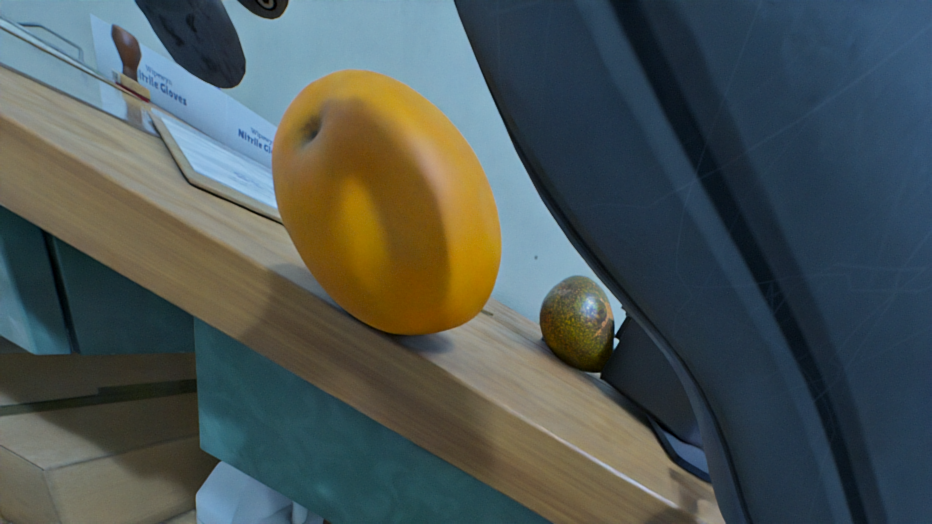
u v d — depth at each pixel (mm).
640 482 115
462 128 571
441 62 541
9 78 156
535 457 118
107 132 164
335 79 72
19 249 187
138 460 471
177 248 115
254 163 465
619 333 283
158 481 513
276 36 575
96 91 262
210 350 179
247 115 504
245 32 583
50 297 206
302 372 125
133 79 441
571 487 120
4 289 194
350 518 211
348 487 199
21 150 112
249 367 177
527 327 453
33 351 212
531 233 614
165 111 487
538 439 114
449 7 511
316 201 73
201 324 173
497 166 583
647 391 238
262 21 571
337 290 91
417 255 82
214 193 162
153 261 119
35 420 423
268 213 179
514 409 114
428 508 192
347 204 73
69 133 128
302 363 123
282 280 111
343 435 183
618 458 127
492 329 260
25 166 114
